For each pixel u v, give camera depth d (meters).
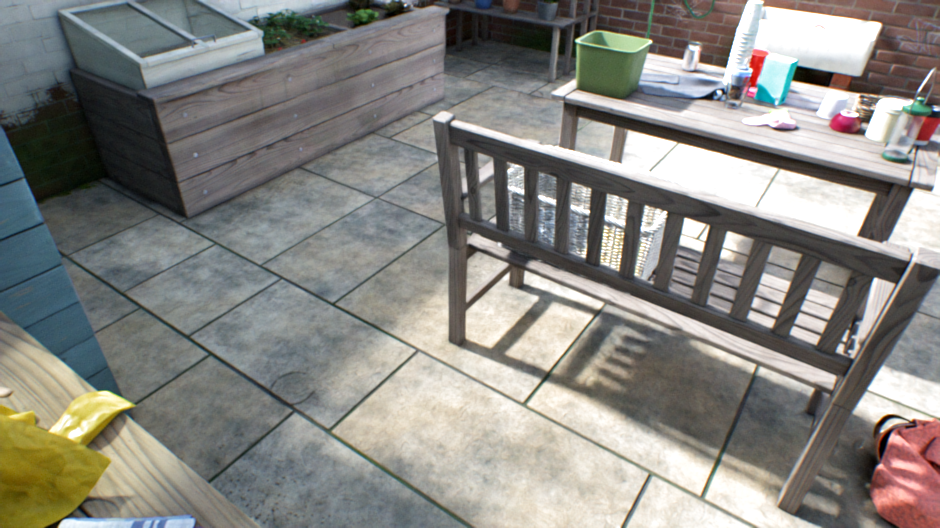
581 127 3.982
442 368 2.158
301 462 1.826
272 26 3.608
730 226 1.358
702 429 1.952
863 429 1.962
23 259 1.478
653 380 2.125
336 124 3.569
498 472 1.808
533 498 1.739
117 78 2.801
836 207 3.154
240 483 1.764
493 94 4.458
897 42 3.911
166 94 2.626
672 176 3.416
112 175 3.244
